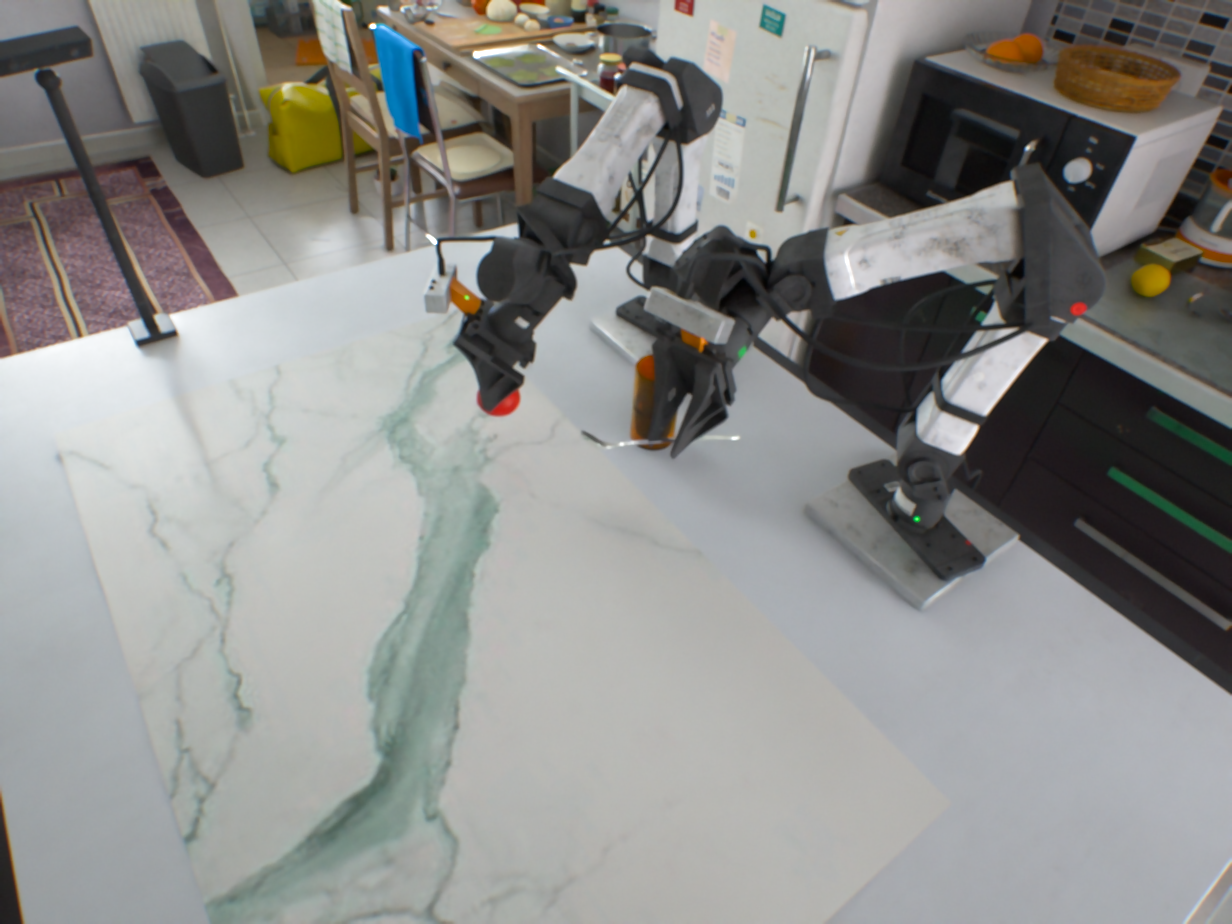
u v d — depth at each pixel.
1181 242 1.578
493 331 0.973
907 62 1.667
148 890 0.672
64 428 1.078
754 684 0.852
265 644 0.851
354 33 2.663
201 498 0.998
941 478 0.921
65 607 0.871
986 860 0.733
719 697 0.838
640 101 0.935
